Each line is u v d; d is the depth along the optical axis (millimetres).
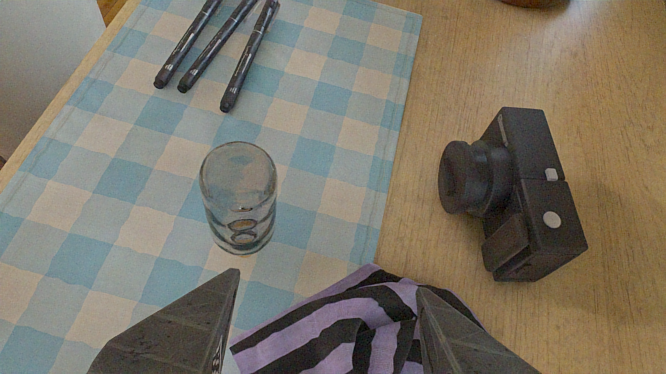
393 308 294
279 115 372
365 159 362
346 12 447
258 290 298
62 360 261
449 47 445
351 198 343
